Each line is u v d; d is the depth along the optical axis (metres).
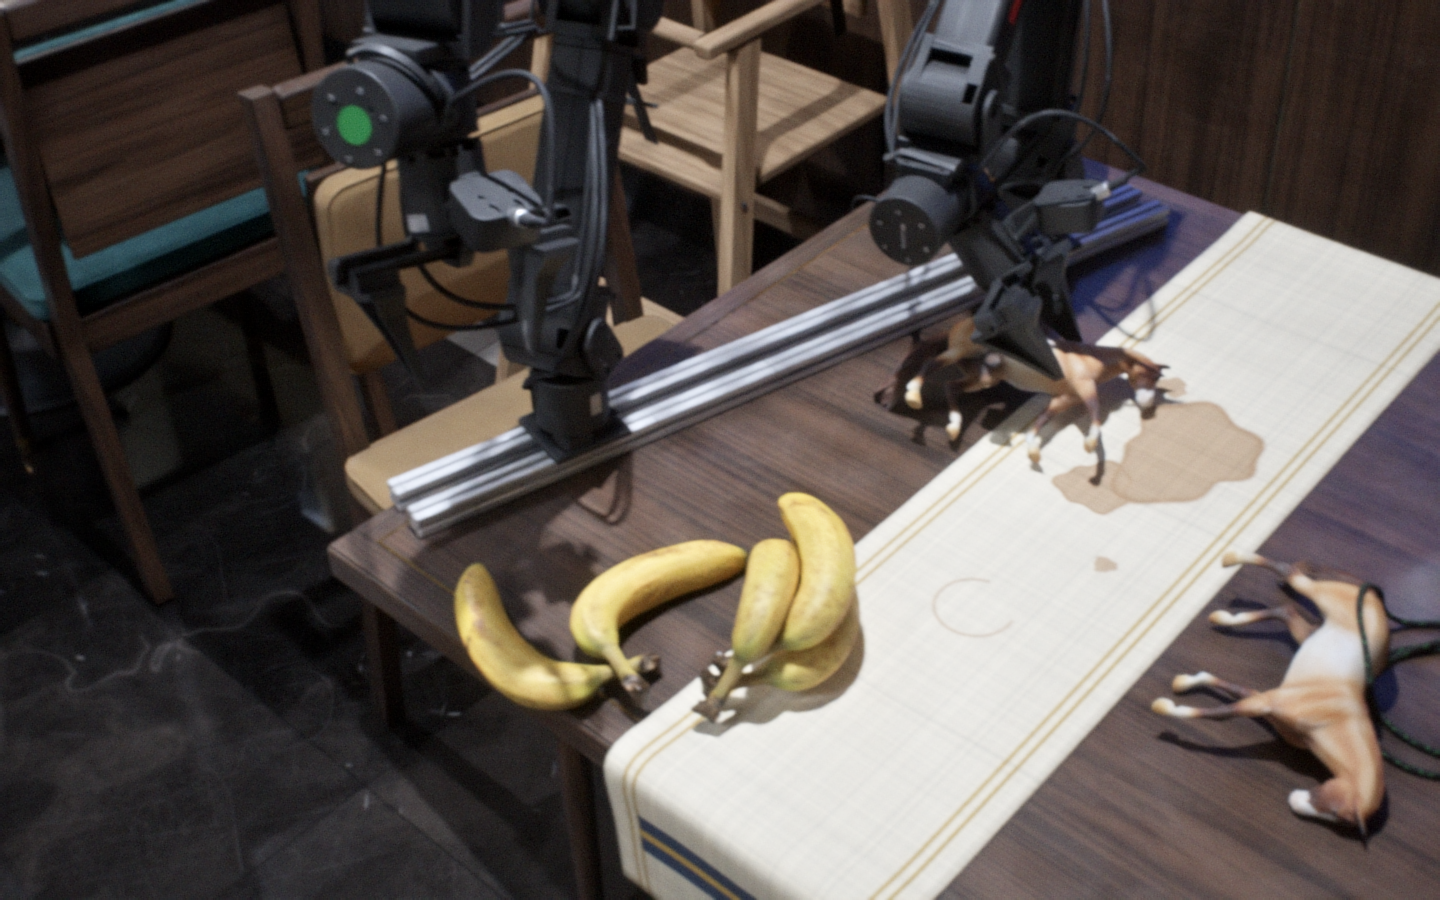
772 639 1.163
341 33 3.622
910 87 1.338
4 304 2.325
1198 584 1.283
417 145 1.058
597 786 2.121
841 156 2.772
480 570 1.272
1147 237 1.681
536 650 1.251
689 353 1.545
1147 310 1.576
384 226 1.791
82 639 2.355
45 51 2.017
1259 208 2.279
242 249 2.333
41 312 2.189
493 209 1.047
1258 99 2.204
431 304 1.901
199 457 2.673
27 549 2.510
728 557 1.290
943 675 1.218
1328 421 1.436
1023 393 1.483
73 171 2.067
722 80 2.542
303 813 2.100
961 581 1.295
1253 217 1.695
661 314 2.469
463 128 1.097
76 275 2.212
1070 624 1.255
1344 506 1.351
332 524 2.534
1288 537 1.324
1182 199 1.737
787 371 1.493
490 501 1.375
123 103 2.081
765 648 1.162
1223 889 1.065
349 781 2.139
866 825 1.113
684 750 1.165
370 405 2.545
